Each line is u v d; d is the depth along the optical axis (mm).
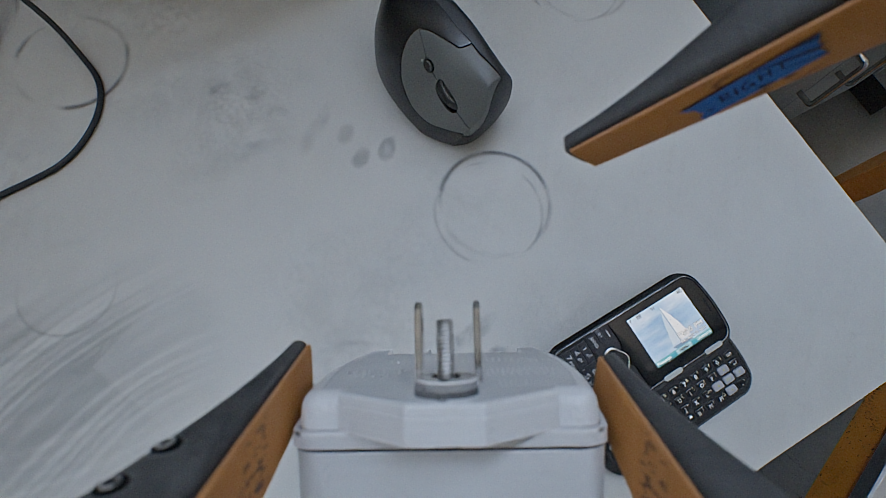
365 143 333
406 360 139
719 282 319
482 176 331
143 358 285
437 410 82
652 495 79
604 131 100
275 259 306
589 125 101
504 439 83
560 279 313
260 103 337
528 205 326
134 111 329
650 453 80
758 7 80
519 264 314
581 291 312
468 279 310
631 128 98
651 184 336
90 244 302
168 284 298
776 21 79
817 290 321
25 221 304
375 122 337
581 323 306
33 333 285
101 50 341
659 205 332
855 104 1263
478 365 103
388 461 92
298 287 302
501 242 318
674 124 99
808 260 327
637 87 95
